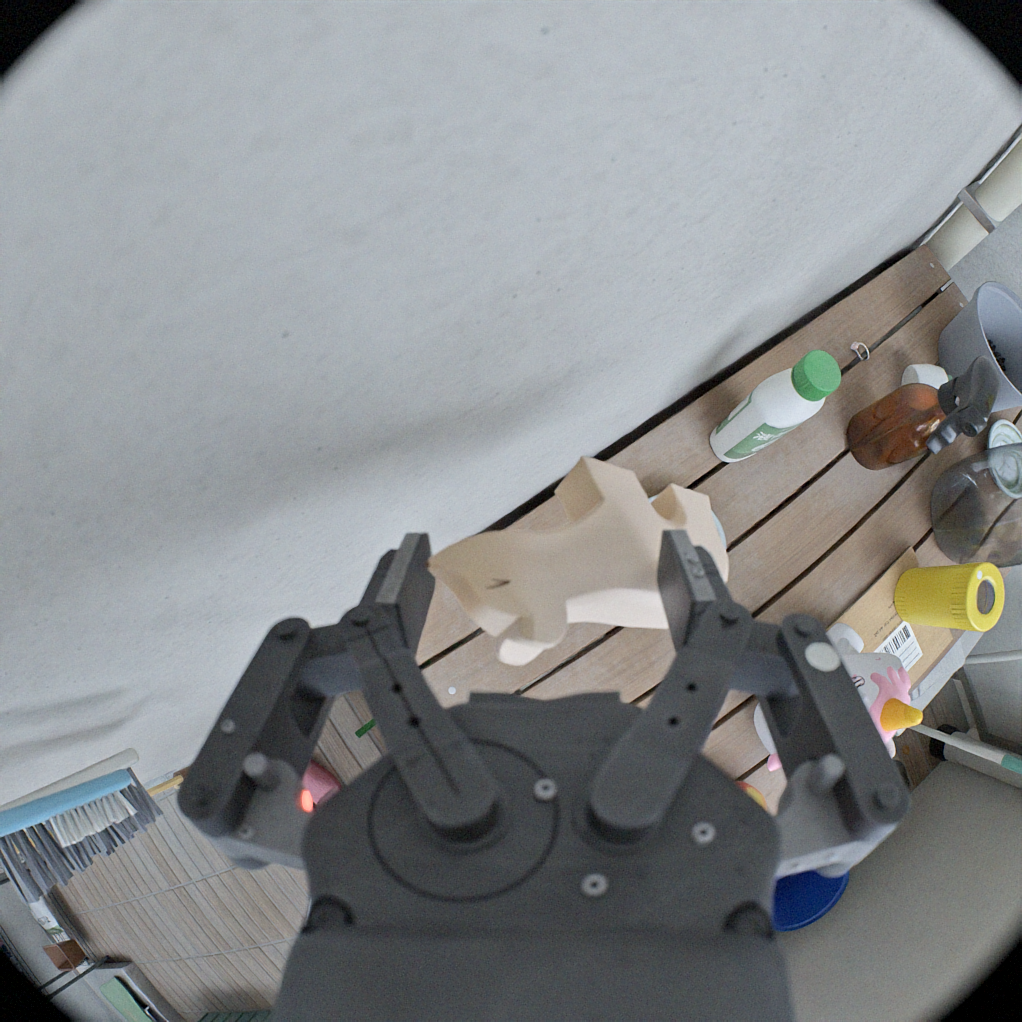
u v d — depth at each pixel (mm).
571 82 70
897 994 412
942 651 378
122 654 179
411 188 79
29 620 105
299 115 52
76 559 104
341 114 56
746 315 315
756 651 104
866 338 434
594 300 168
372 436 165
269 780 79
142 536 121
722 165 122
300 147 58
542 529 444
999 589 277
